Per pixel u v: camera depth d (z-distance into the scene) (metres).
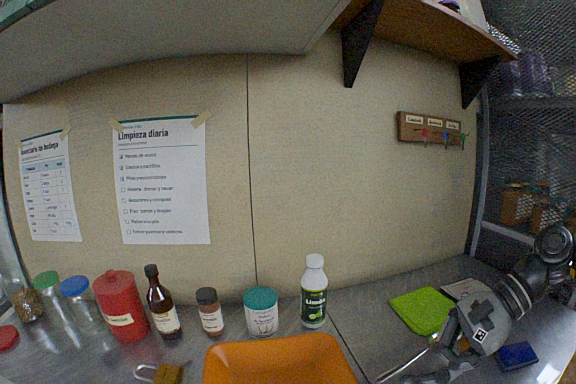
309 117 0.491
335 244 0.561
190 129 0.443
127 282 0.366
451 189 0.622
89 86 0.367
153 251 0.469
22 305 0.269
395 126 0.539
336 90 0.491
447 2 0.379
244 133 0.469
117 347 0.324
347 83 0.483
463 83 0.552
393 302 0.486
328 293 0.567
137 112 0.410
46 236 0.392
